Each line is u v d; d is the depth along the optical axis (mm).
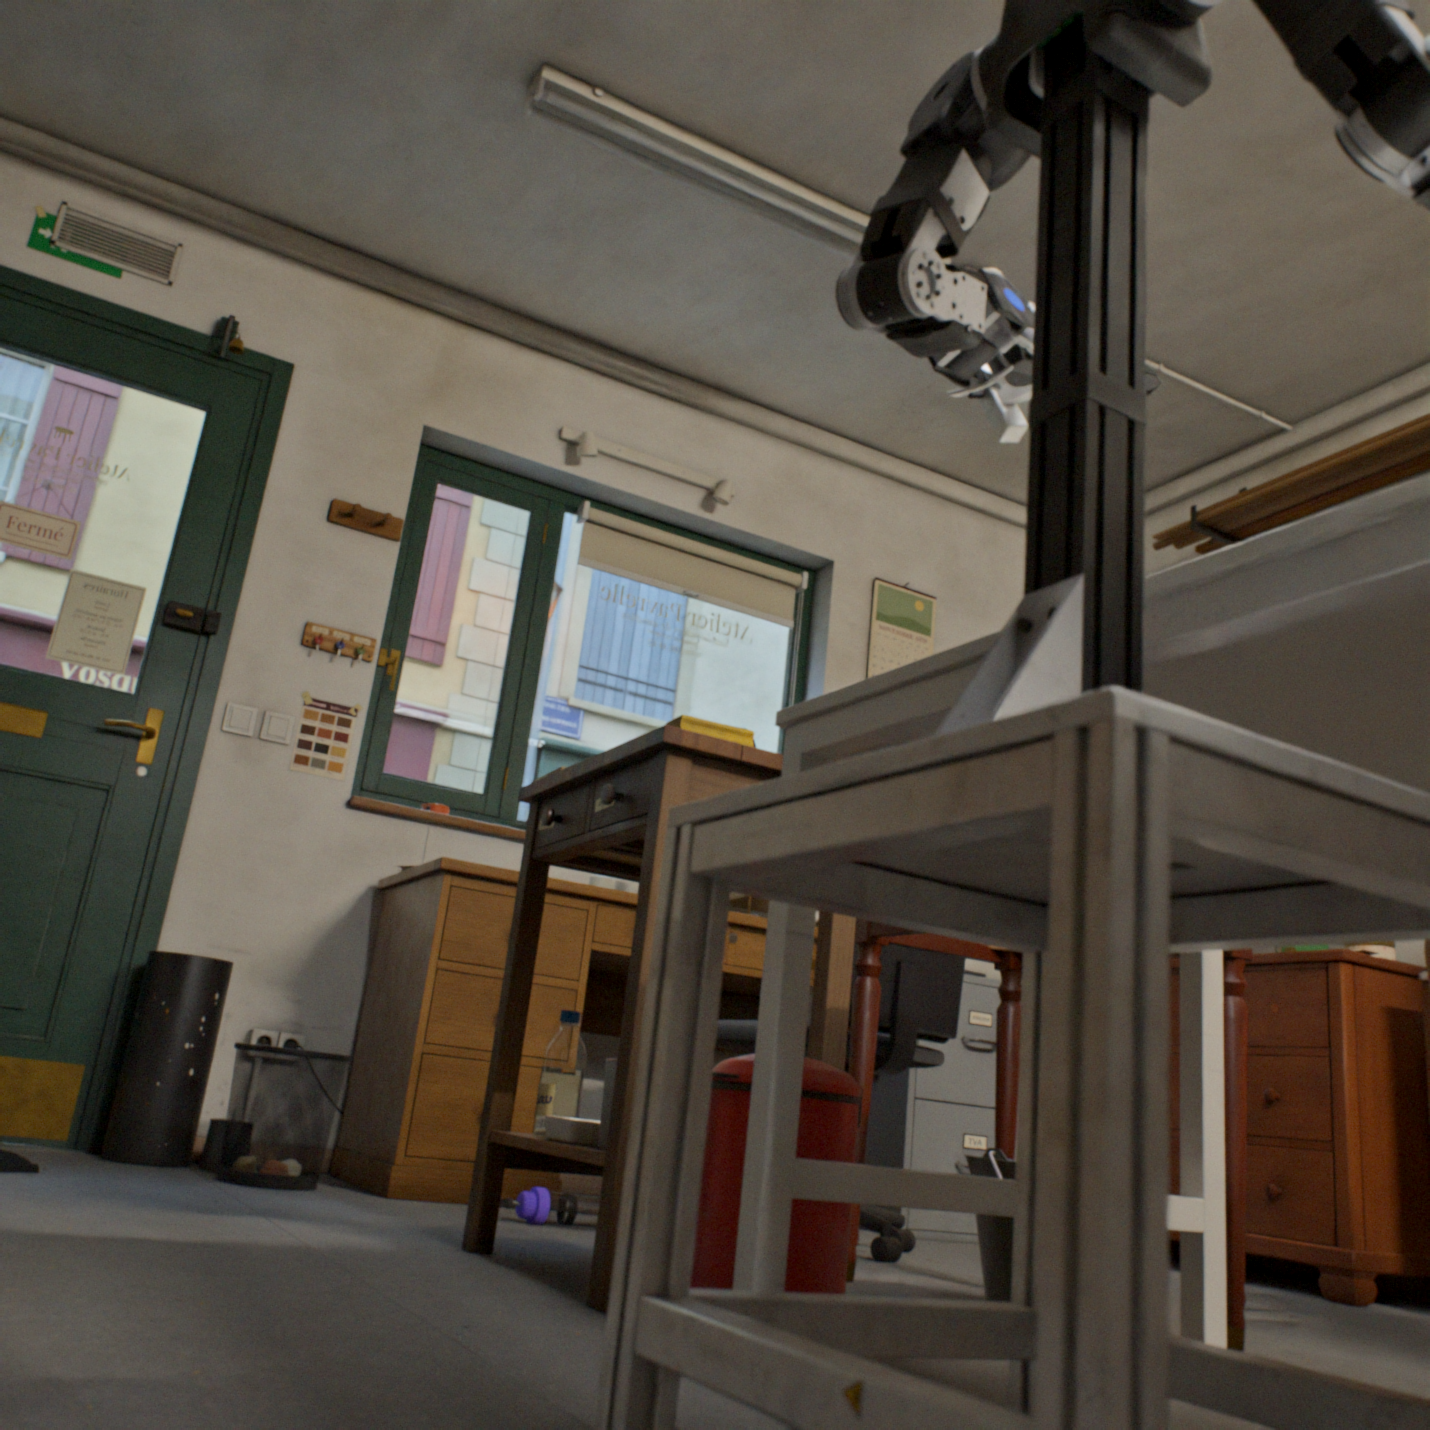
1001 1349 1016
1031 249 3669
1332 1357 2085
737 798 926
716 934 965
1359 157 948
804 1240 1596
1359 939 920
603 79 3236
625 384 4430
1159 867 630
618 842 2111
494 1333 1469
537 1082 3147
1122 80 1084
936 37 3000
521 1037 2267
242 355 3812
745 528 4529
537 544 4281
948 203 1176
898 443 4778
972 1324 1007
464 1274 1898
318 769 3658
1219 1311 1685
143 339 3699
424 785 3923
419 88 3334
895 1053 2899
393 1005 3266
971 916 1093
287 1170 2861
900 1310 978
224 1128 3123
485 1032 3115
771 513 4596
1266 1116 3314
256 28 3202
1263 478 4481
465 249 3954
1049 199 1083
